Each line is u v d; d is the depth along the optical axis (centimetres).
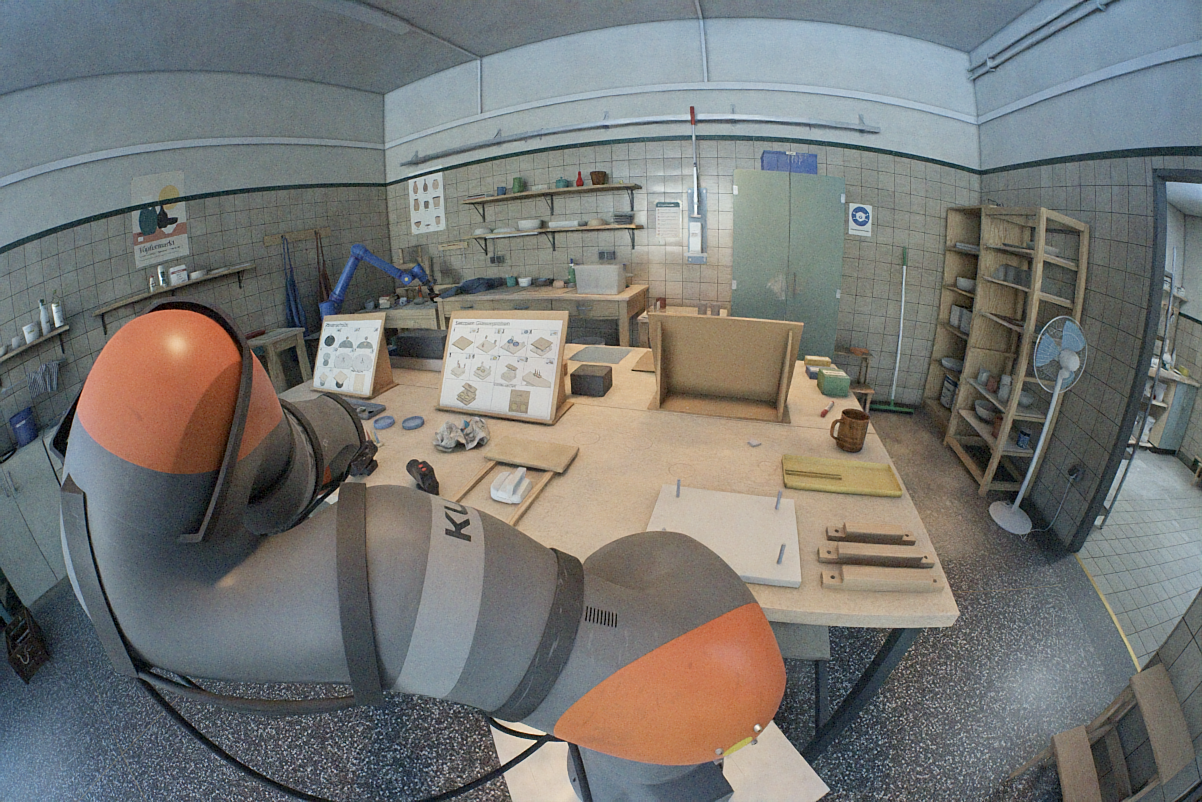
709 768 35.4
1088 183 95.1
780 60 245.7
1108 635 63.0
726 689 22.5
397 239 424.7
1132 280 76.3
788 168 248.1
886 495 79.2
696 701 21.5
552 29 274.0
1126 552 92.1
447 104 346.3
